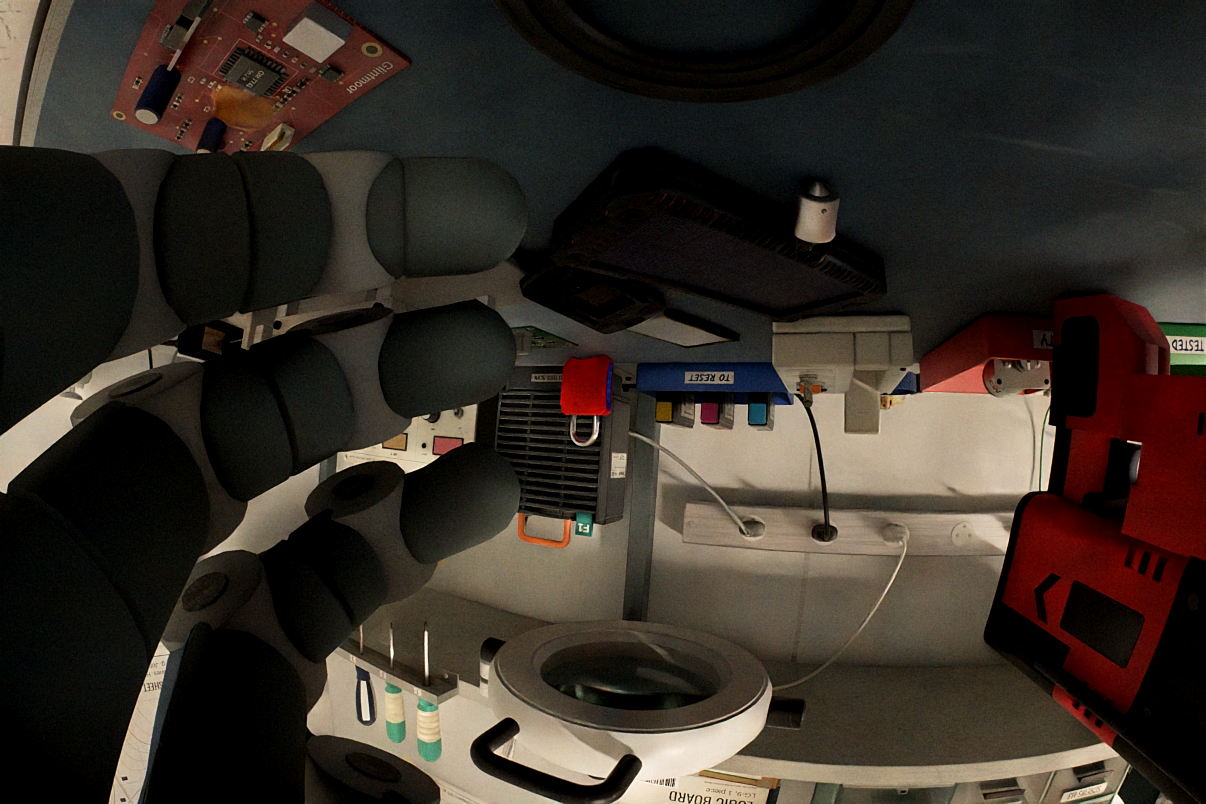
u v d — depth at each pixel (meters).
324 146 0.140
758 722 0.200
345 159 0.067
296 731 0.055
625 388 0.689
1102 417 0.161
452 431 0.600
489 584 0.843
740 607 0.670
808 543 0.609
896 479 0.609
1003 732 0.321
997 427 0.555
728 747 0.184
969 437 0.572
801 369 0.297
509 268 0.225
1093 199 0.109
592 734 0.178
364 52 0.096
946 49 0.078
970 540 0.517
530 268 0.233
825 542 0.599
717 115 0.124
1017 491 0.529
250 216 0.055
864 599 0.600
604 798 0.141
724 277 0.212
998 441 0.552
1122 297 0.171
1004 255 0.170
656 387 0.506
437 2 0.084
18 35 0.215
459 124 0.134
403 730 0.519
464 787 0.804
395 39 0.095
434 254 0.082
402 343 0.094
